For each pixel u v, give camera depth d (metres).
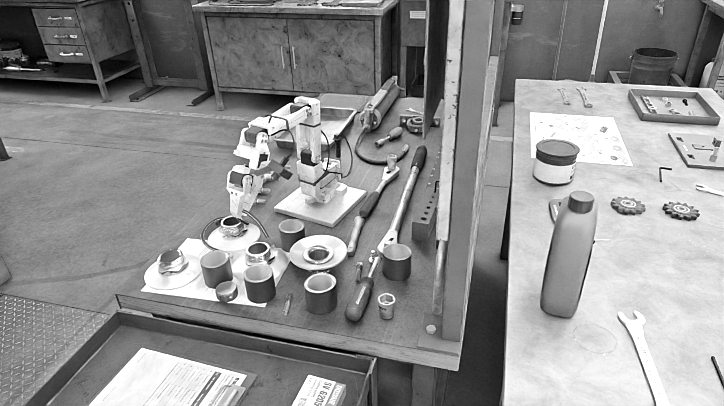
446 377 1.572
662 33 3.749
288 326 0.876
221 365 0.857
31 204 3.000
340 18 3.654
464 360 1.888
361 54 3.748
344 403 0.784
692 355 0.789
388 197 1.240
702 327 0.839
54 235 2.703
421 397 0.920
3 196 3.095
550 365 0.780
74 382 0.834
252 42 3.930
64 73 4.696
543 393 0.737
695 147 1.404
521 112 1.708
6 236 2.708
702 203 1.175
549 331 0.842
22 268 2.458
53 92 4.874
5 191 3.151
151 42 4.929
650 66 3.557
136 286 0.973
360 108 1.769
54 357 1.960
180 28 4.771
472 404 1.722
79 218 2.846
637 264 0.988
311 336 0.873
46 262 2.495
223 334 0.880
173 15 4.723
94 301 2.235
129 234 2.691
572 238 0.784
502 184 3.046
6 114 4.372
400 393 0.998
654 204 1.177
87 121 4.169
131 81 5.116
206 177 3.237
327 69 3.878
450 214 0.716
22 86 5.075
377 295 0.931
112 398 0.799
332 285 0.882
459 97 0.618
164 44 4.902
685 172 1.308
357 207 1.203
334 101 1.841
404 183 1.300
